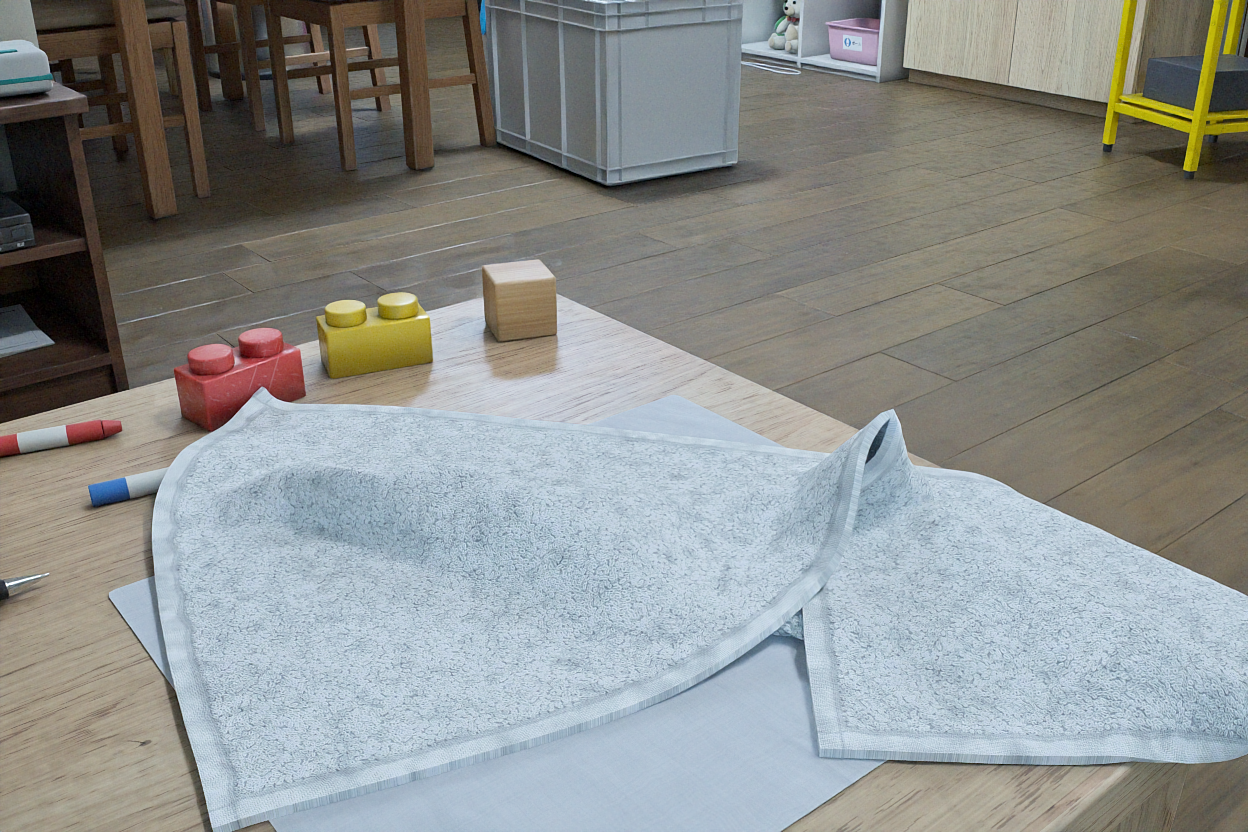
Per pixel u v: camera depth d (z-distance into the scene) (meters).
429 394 0.697
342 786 0.401
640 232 2.525
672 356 0.746
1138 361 1.902
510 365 0.735
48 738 0.429
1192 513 1.470
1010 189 2.839
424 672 0.456
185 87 2.679
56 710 0.443
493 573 0.507
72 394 1.744
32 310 1.904
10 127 1.862
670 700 0.448
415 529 0.523
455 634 0.478
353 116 3.615
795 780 0.409
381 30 5.277
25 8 1.862
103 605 0.505
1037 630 0.460
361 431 0.644
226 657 0.464
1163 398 1.775
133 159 3.148
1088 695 0.434
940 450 1.626
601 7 2.686
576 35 2.803
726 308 2.117
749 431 0.650
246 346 0.667
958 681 0.448
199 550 0.535
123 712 0.442
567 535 0.504
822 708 0.437
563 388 0.704
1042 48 3.641
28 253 1.633
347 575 0.517
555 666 0.460
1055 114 3.627
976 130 3.419
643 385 0.707
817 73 4.249
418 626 0.483
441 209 2.690
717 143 2.982
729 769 0.414
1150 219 2.618
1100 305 2.131
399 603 0.498
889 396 1.784
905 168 3.017
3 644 0.479
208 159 3.137
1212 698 0.428
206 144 3.295
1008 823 0.391
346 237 2.505
